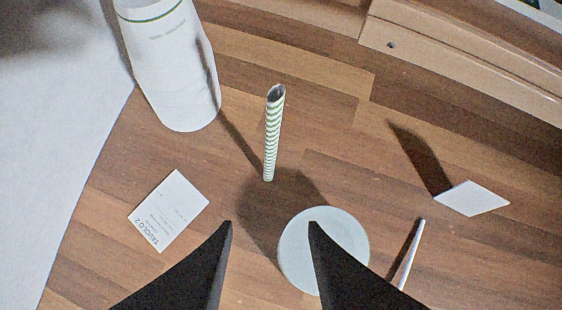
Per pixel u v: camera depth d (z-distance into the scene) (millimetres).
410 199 414
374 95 461
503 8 270
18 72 230
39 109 270
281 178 411
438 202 416
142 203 385
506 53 255
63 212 356
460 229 405
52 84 278
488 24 260
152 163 405
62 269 350
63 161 332
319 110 446
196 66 321
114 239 369
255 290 365
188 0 266
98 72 348
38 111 270
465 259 392
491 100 478
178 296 91
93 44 320
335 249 124
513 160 446
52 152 309
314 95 453
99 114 379
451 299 374
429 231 402
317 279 119
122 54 383
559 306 375
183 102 352
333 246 127
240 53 468
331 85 461
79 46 298
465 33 256
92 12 297
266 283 368
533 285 384
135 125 420
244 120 433
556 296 380
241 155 417
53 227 341
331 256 119
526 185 434
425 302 372
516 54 252
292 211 399
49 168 310
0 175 240
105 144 408
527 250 401
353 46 487
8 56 213
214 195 398
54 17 248
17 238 279
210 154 415
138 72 311
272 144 289
